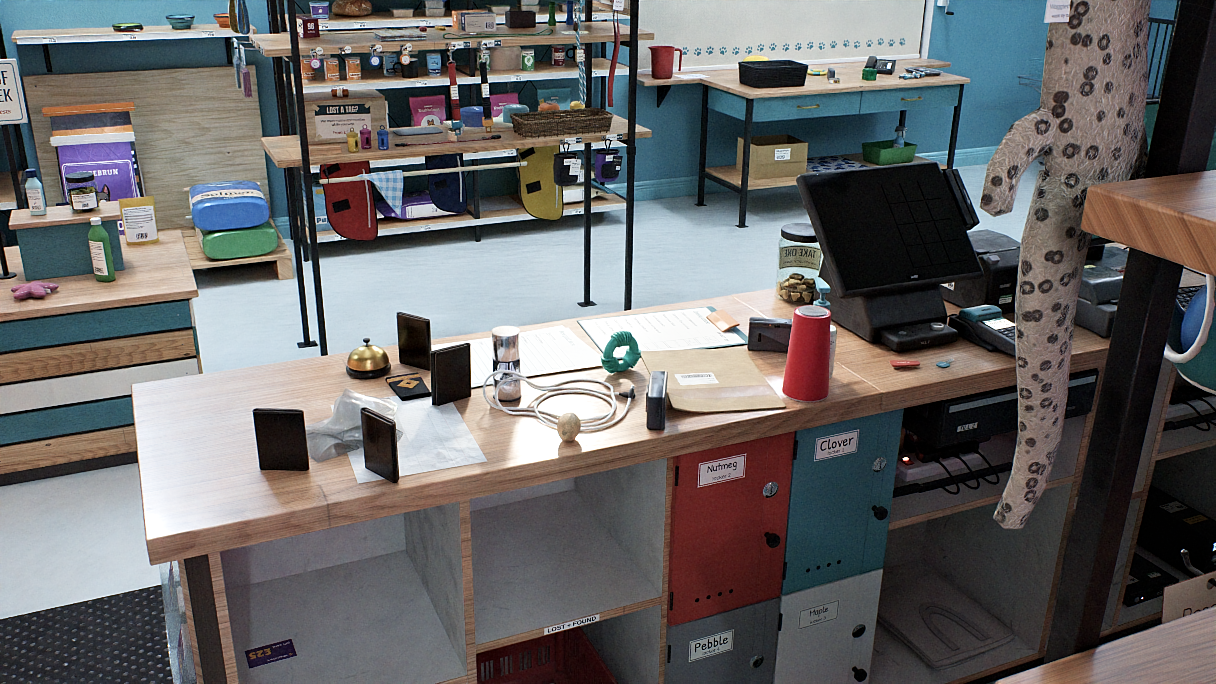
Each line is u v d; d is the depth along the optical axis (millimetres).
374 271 5524
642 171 6802
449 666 1968
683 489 1975
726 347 2230
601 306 5097
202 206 5117
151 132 5527
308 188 3934
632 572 2143
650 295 5244
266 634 2046
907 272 2237
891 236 2262
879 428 2125
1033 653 2641
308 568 2235
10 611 2906
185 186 5687
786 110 6174
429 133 4325
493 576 2125
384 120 4201
